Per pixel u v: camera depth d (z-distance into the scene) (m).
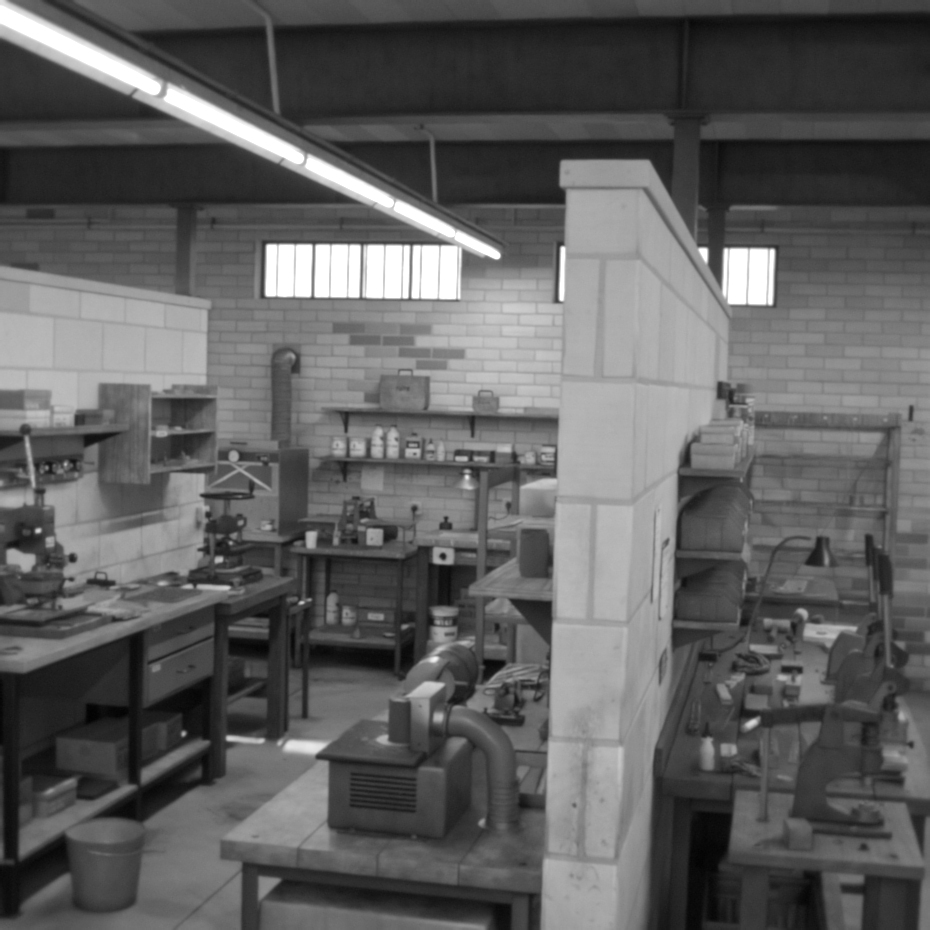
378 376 9.414
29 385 5.876
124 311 6.704
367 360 9.426
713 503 4.336
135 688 5.544
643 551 2.926
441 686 3.084
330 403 9.496
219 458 9.026
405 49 4.881
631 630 2.749
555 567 2.681
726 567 4.493
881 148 6.753
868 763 2.900
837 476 8.819
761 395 8.892
